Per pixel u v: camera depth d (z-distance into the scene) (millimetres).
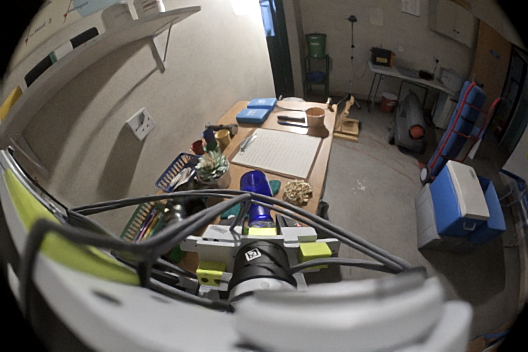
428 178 1142
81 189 294
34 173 128
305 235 185
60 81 131
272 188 490
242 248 155
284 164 552
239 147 655
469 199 537
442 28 795
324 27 1802
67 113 210
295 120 722
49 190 182
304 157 558
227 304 88
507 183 700
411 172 1387
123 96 377
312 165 530
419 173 1355
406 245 979
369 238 1104
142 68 404
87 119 281
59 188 218
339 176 1536
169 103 564
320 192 464
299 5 1620
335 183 1493
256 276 109
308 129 664
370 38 1648
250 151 625
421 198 1066
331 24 1725
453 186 672
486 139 1356
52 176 192
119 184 430
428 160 1428
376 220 1181
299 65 2123
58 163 210
